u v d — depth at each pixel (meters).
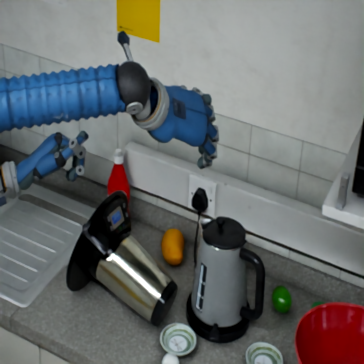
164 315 1.691
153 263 1.676
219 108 1.786
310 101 1.649
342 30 1.550
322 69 1.606
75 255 1.628
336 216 1.263
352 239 1.668
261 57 1.673
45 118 1.226
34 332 1.676
